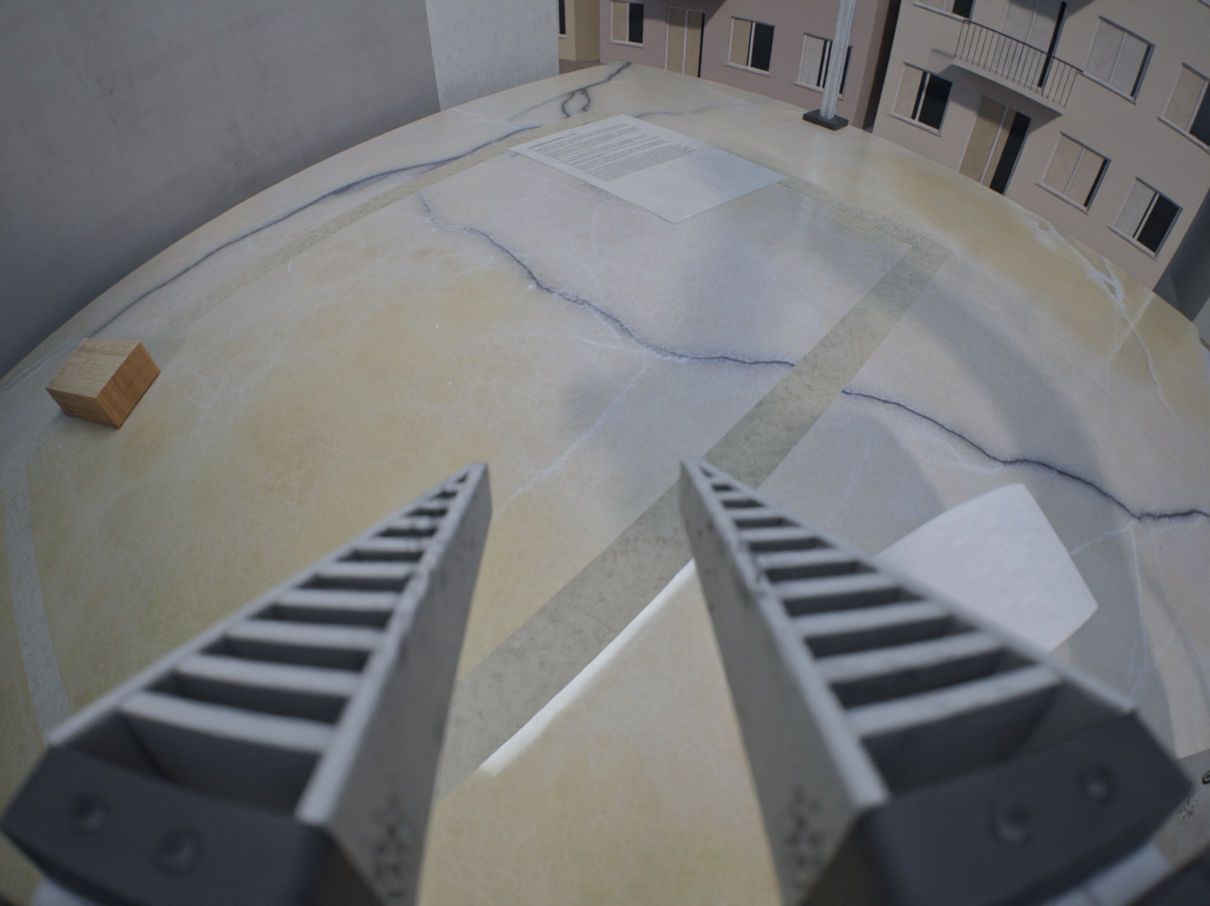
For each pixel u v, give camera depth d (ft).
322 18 1.855
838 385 1.270
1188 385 1.363
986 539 0.520
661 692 0.854
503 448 1.152
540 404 1.226
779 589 0.221
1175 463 1.132
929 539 0.539
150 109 1.506
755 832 0.709
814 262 1.597
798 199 1.867
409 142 2.270
